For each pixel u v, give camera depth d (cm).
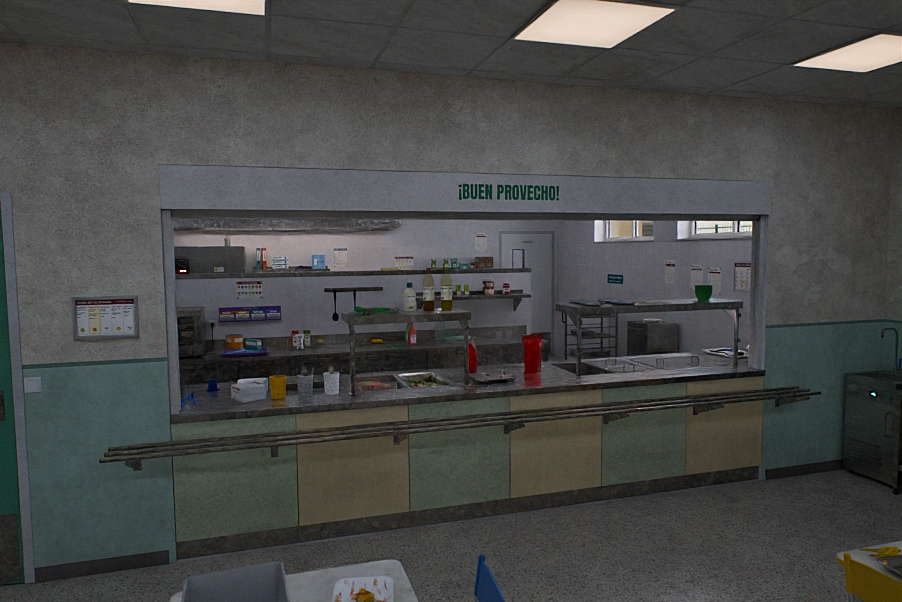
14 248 332.2
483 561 228.1
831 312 496.9
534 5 283.2
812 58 362.2
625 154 434.0
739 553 370.9
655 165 441.5
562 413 412.8
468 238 1027.5
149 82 345.5
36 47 329.0
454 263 1001.9
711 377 465.7
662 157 442.6
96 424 349.8
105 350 348.5
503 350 635.6
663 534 396.6
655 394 454.5
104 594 332.9
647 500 450.7
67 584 343.4
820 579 340.9
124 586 340.8
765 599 322.0
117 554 357.6
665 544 383.2
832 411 504.4
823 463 503.9
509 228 1047.1
